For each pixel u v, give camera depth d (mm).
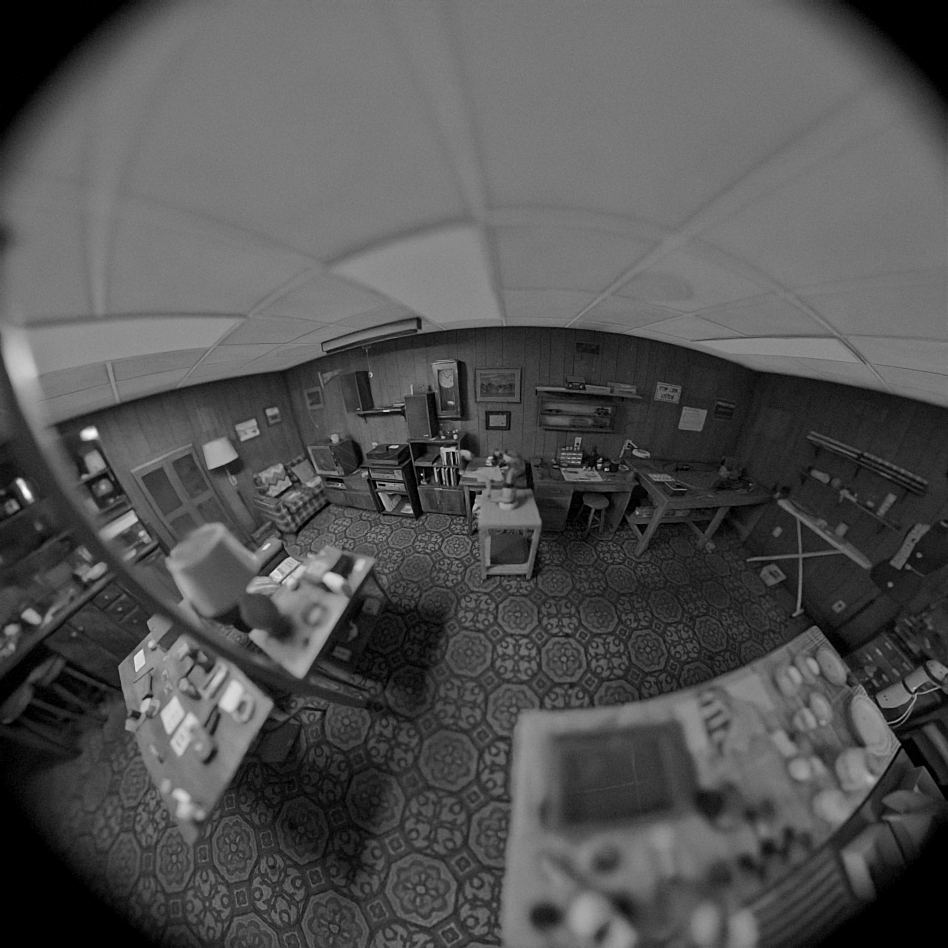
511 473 1344
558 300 994
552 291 867
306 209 187
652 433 1951
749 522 1422
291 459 2363
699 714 235
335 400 2291
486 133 112
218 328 446
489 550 1814
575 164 159
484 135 116
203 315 310
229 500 1497
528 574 1601
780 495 982
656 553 1707
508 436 2229
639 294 707
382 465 2087
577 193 236
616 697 703
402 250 459
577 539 2053
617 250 425
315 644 556
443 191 249
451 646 1129
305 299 606
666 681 684
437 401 2022
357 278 570
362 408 2057
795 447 904
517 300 1044
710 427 1759
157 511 640
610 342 1630
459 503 2352
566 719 371
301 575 832
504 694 833
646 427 1935
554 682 872
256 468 1902
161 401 653
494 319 1447
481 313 1287
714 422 1721
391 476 2147
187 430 971
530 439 2209
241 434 1653
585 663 951
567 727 346
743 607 873
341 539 2037
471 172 200
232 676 273
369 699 726
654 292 640
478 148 143
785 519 974
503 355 1852
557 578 1635
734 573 1195
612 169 149
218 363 842
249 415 1746
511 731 628
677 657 794
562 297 940
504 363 1886
